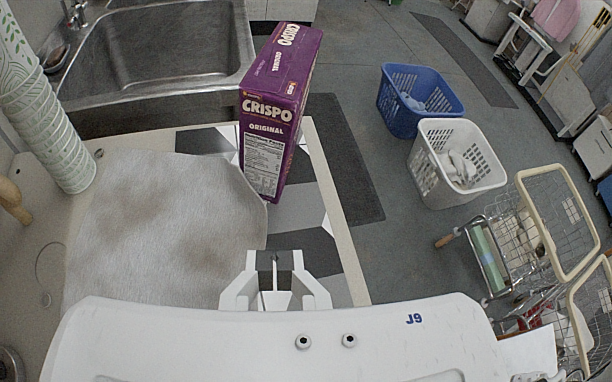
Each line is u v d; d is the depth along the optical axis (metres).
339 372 0.087
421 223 1.516
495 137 2.131
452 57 2.787
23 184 0.355
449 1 4.332
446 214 1.581
